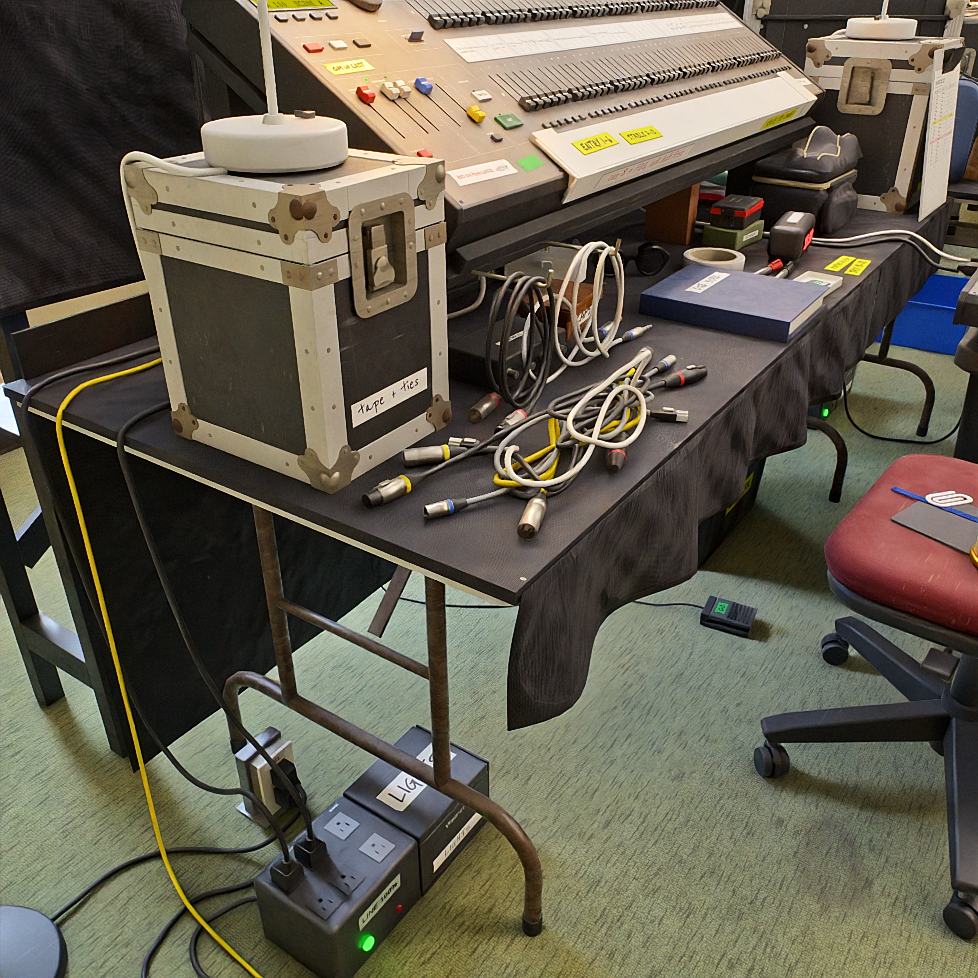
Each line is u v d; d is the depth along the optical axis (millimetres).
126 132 1238
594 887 1369
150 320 1281
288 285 817
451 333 1306
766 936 1300
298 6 1083
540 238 1144
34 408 1117
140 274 1301
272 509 923
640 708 1698
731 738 1633
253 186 799
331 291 826
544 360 1120
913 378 3058
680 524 1017
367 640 1243
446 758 1248
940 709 1490
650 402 1101
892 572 1256
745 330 1298
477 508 885
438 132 1056
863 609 1300
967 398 1650
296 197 766
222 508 1504
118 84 1211
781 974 1251
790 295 1356
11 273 1150
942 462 1525
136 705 1280
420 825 1308
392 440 967
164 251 899
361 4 1149
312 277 799
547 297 1113
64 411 1077
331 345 846
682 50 1638
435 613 1120
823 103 1932
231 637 1610
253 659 1677
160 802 1506
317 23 1082
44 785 1537
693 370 1143
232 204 816
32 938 1270
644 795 1520
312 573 1750
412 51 1150
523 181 1078
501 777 1554
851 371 2873
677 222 1704
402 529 852
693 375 1141
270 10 1046
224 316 891
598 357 1227
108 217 1248
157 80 1239
